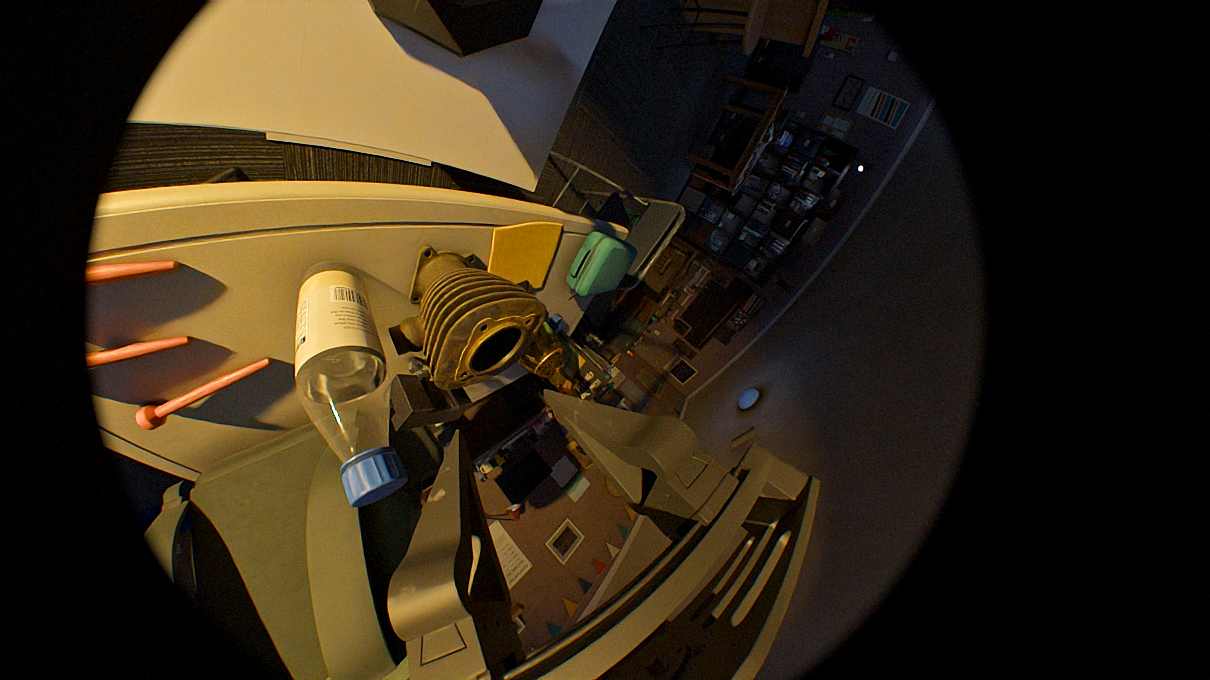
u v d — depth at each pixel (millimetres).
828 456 684
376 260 199
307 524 113
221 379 118
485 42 136
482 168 244
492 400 2526
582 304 709
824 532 440
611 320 4285
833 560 326
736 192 2163
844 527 380
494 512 1571
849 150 1151
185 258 71
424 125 169
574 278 480
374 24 86
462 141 205
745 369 2456
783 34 491
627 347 4081
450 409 291
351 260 179
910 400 398
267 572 84
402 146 169
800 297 2101
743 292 2741
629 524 1741
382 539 163
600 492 1979
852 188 1373
